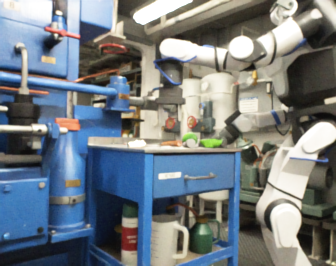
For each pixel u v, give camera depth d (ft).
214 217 11.026
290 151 3.709
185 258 3.434
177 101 3.543
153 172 2.839
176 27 11.690
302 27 3.087
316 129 3.589
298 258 3.702
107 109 3.964
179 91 3.574
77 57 3.752
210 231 3.636
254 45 3.195
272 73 3.946
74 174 3.084
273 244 3.692
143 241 2.754
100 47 6.853
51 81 3.176
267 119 4.757
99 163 3.481
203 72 12.851
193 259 3.210
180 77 3.586
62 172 3.029
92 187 3.604
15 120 2.856
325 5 3.041
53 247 3.192
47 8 3.594
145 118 11.959
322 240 7.711
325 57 3.484
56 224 3.020
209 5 8.710
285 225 3.547
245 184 9.419
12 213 2.651
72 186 3.063
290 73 3.603
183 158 3.091
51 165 3.043
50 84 3.167
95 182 3.547
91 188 3.631
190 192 3.164
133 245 3.191
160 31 12.412
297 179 3.709
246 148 9.068
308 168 3.658
